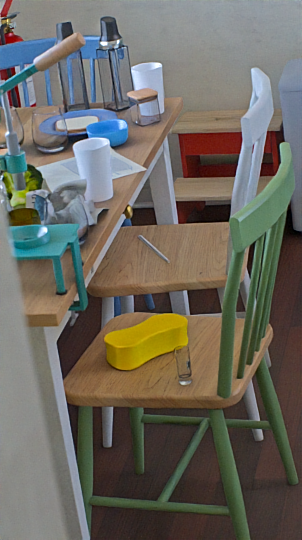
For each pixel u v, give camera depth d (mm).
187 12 4644
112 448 3435
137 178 3081
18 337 832
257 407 3534
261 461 3289
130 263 3373
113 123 3337
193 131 4600
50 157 3270
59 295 2519
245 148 3067
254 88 3388
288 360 3750
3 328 806
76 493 2684
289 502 3109
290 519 3045
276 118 4590
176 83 4764
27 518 834
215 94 4753
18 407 827
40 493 861
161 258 3378
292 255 4405
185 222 4652
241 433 3423
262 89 3196
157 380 2796
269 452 3322
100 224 2822
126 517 3138
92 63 3932
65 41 2374
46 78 3975
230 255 3205
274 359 3766
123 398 2756
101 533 3089
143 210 4943
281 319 3989
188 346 2920
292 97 4353
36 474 855
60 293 2517
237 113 4692
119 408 3621
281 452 3129
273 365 3734
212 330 2976
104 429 3423
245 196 3486
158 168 3596
